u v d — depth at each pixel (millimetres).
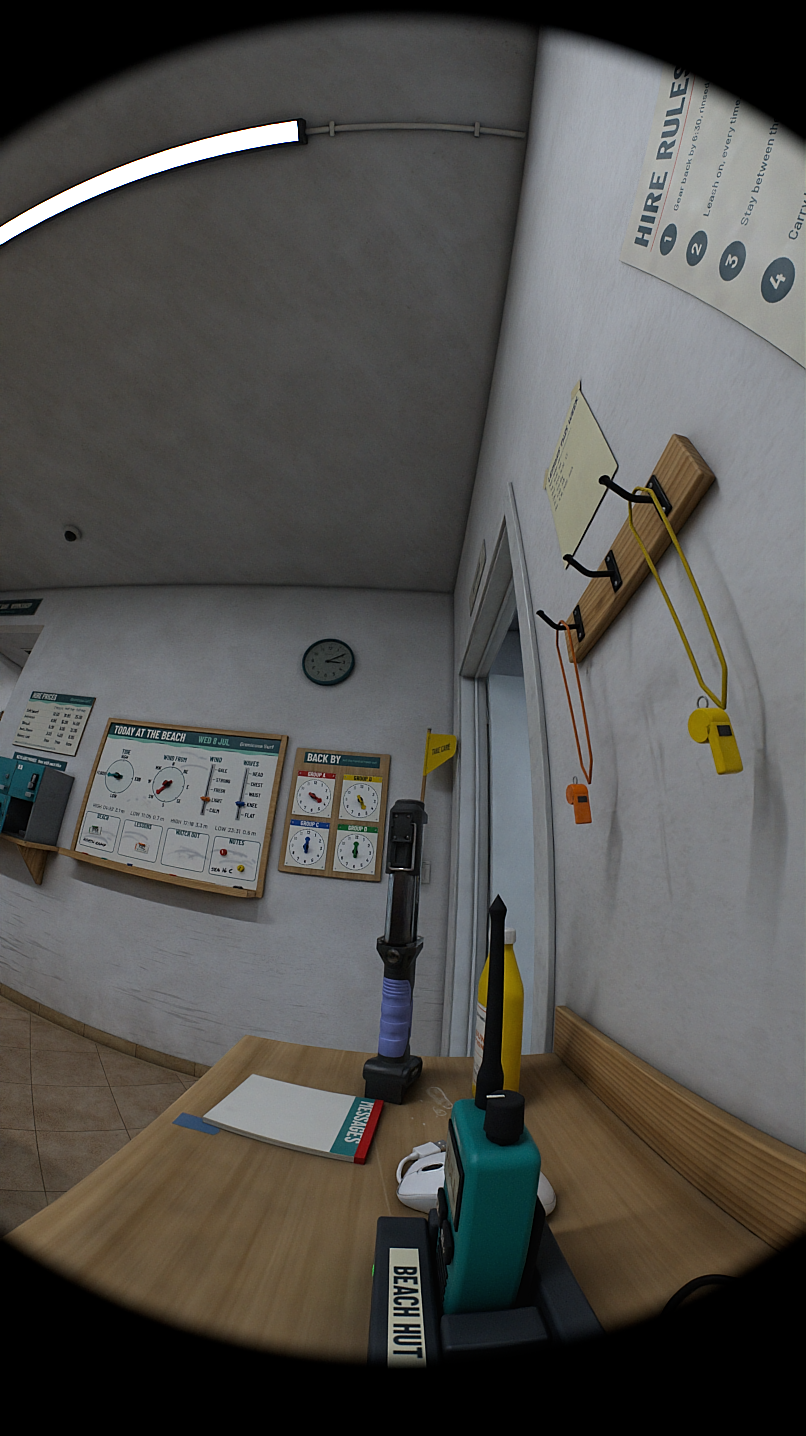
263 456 1669
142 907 1635
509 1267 65
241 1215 125
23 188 427
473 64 320
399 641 2348
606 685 468
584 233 401
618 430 419
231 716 2117
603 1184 155
